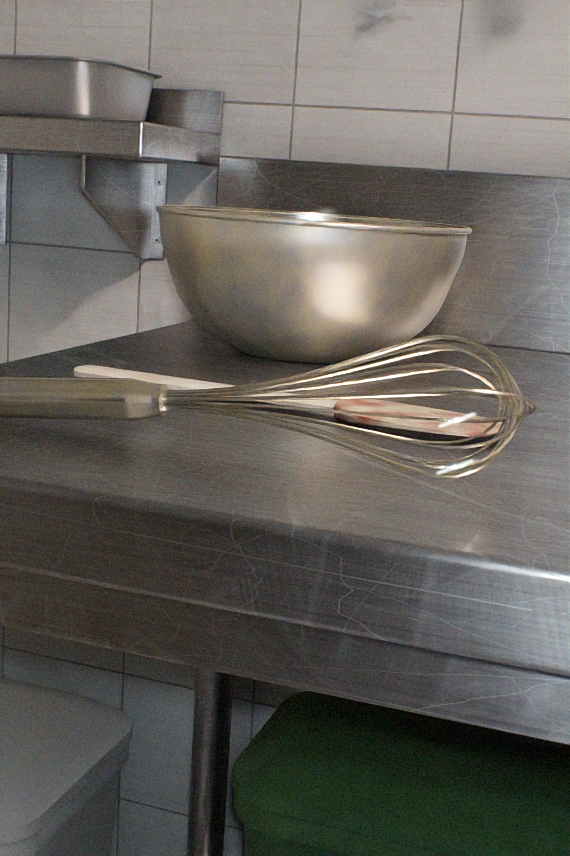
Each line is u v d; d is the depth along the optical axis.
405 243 0.749
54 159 1.123
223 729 1.106
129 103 0.996
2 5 1.112
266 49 1.035
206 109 1.059
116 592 0.487
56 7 1.094
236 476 0.488
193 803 1.125
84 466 0.487
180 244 0.782
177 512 0.437
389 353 0.504
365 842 0.852
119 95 0.975
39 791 0.982
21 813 0.952
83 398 0.539
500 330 0.980
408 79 0.999
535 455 0.570
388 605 0.416
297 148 1.042
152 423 0.582
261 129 1.050
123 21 1.075
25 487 0.458
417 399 0.704
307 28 1.019
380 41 1.001
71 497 0.451
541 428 0.640
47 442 0.525
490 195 0.962
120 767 1.115
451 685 0.445
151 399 0.535
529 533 0.434
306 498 0.462
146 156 0.919
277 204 1.024
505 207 0.960
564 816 0.830
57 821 0.997
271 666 0.469
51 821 0.986
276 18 1.027
